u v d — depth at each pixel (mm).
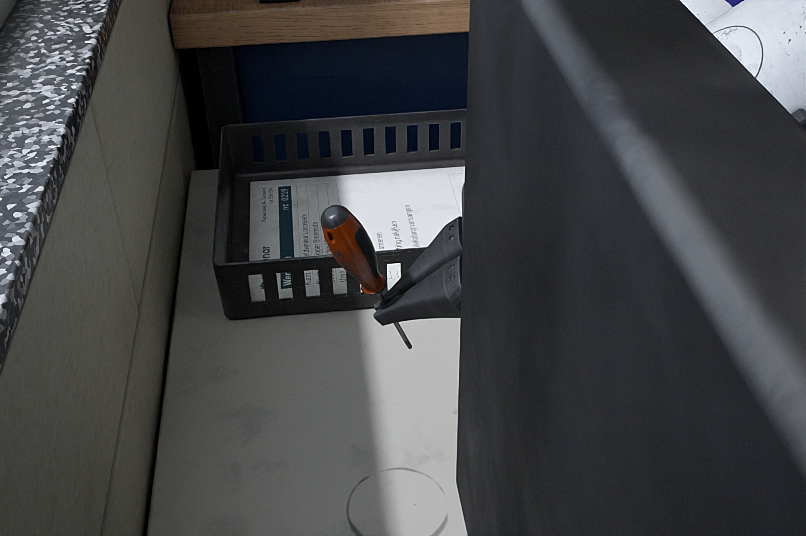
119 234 671
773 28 502
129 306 685
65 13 691
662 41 251
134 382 684
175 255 927
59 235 515
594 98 231
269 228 951
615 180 215
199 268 908
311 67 1124
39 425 454
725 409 166
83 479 525
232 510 674
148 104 843
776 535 151
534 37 279
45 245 489
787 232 179
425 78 1150
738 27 516
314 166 1042
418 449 718
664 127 213
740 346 160
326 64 1124
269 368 793
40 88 592
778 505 149
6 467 404
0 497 395
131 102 761
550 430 299
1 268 439
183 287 884
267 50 1105
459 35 1122
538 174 287
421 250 819
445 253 635
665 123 214
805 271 169
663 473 200
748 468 159
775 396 149
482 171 381
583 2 274
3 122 556
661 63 240
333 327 835
